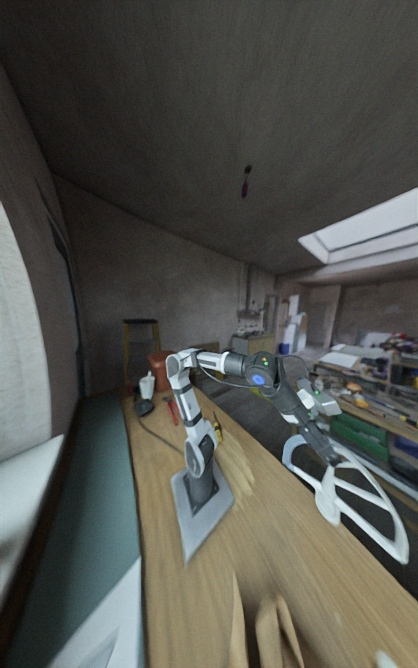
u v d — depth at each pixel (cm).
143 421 70.8
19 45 89.6
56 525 41.7
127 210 173.0
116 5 75.9
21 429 43.1
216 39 78.1
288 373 337.0
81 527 40.7
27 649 31.7
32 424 43.9
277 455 148.0
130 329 191.7
